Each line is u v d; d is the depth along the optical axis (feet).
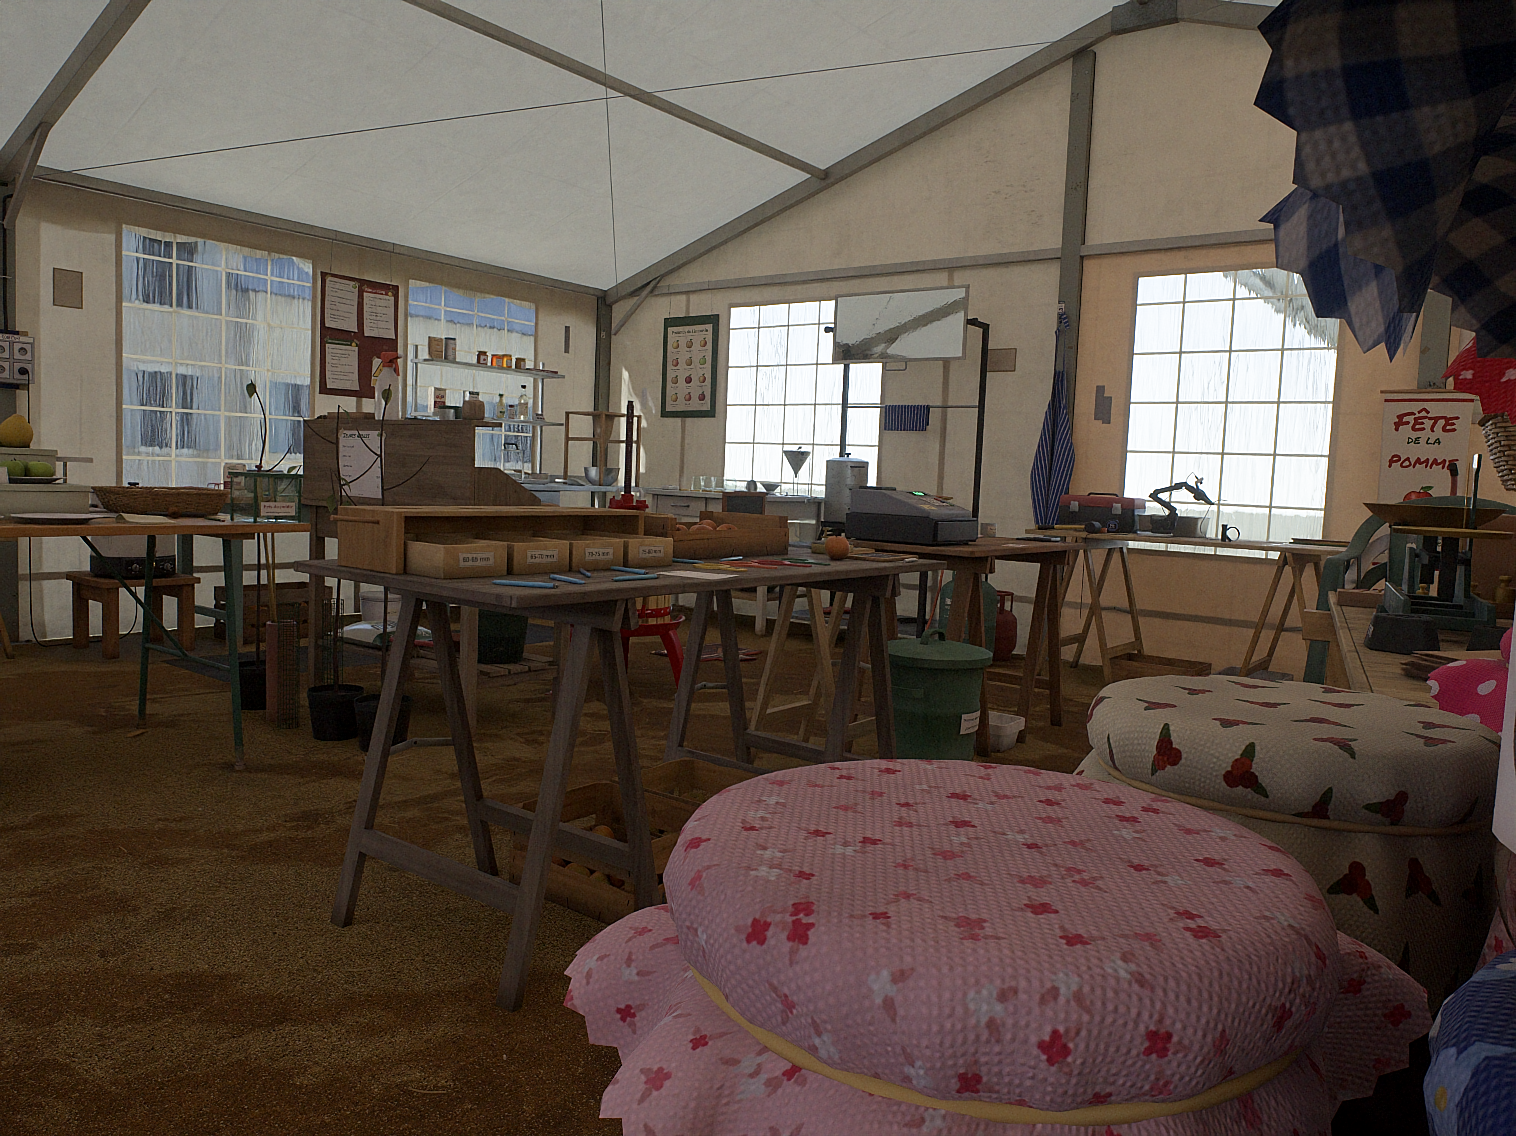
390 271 21.992
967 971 0.289
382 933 7.242
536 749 12.135
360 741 11.745
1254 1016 0.295
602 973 0.390
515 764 11.489
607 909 7.542
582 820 9.764
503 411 23.416
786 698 15.519
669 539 8.020
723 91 18.845
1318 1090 0.325
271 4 14.395
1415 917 0.544
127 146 16.796
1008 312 20.468
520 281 24.642
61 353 17.372
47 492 9.965
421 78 16.623
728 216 23.975
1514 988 0.285
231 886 7.903
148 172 17.625
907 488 21.936
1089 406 19.551
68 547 17.689
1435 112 0.225
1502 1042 0.257
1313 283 0.310
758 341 24.106
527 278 24.566
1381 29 0.223
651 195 22.091
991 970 0.288
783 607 11.201
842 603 12.064
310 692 12.052
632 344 26.459
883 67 19.113
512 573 6.871
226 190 18.618
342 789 10.348
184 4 14.055
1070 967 0.290
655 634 15.129
